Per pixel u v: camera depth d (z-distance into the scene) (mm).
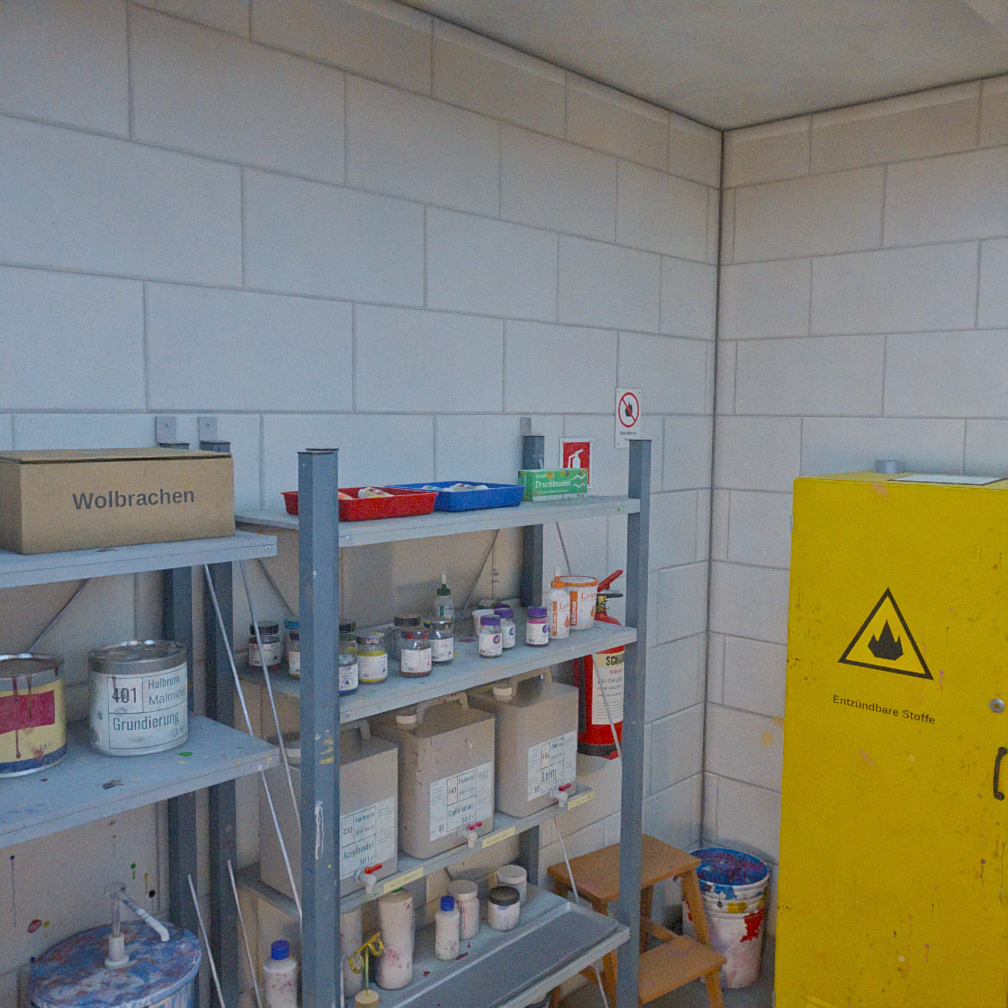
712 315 3357
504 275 2603
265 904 2191
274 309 2100
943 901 2476
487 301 2564
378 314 2305
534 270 2687
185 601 1936
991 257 2782
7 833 1378
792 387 3209
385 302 2318
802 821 2722
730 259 3332
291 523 1863
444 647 2083
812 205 3126
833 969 2686
